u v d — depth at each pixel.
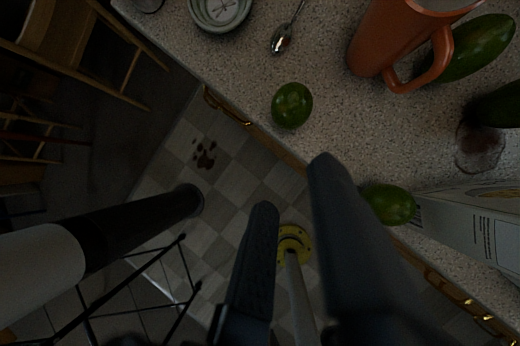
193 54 0.225
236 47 0.217
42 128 1.347
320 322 1.224
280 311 1.258
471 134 0.193
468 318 1.077
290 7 0.202
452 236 0.154
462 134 0.194
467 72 0.153
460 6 0.124
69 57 0.754
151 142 1.230
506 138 0.189
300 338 0.520
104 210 0.612
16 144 1.404
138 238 0.667
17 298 0.349
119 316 1.484
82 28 0.729
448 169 0.201
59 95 1.288
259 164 1.140
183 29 0.223
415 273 1.088
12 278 0.345
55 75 1.237
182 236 1.202
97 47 1.196
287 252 1.024
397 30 0.128
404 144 0.204
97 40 1.189
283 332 1.277
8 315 0.342
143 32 0.239
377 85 0.200
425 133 0.199
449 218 0.153
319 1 0.198
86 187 1.360
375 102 0.203
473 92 0.188
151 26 0.229
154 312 1.424
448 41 0.118
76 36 0.737
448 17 0.109
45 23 0.598
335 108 0.210
